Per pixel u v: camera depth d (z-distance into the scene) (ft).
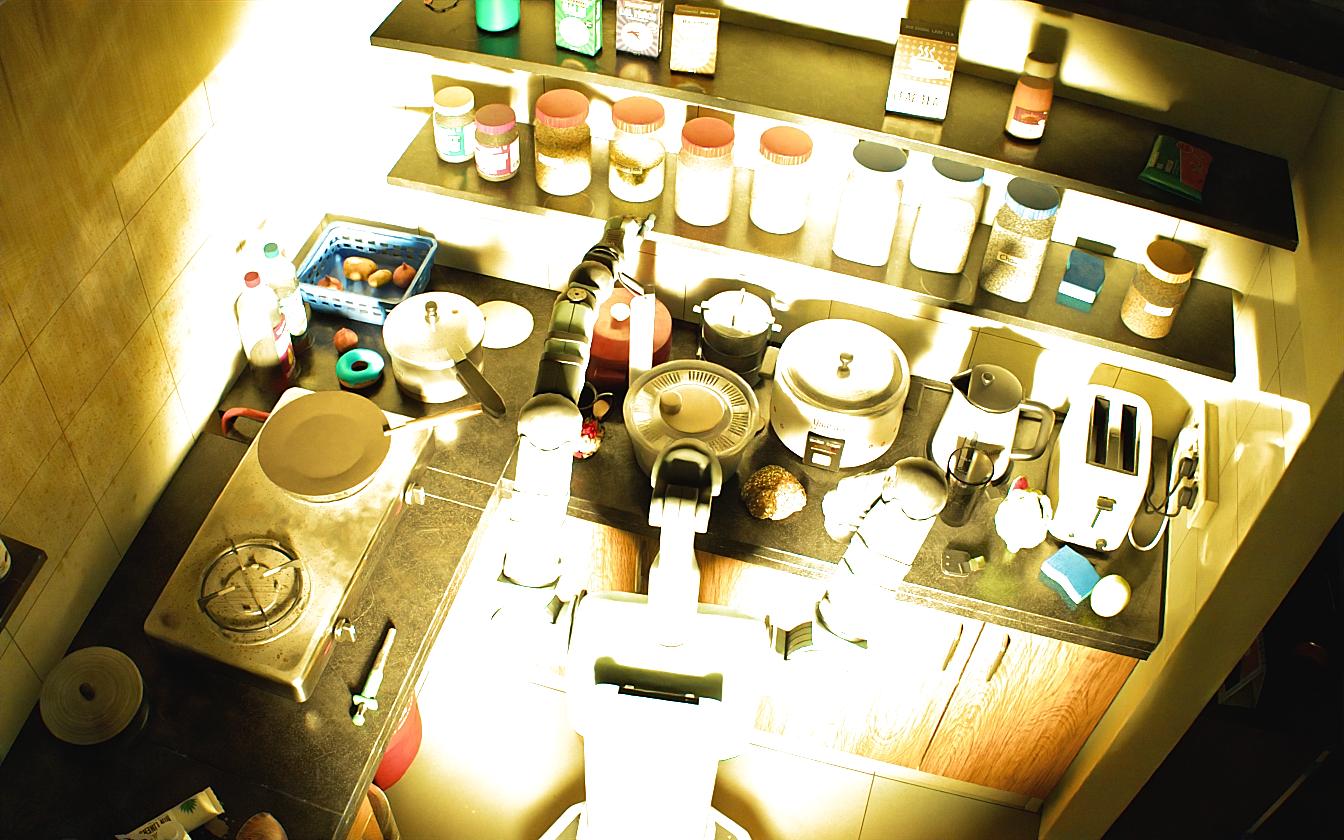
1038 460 8.241
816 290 8.409
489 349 8.689
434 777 9.538
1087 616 7.451
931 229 7.057
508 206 7.574
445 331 8.140
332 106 8.396
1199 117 6.599
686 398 7.844
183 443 7.918
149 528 7.586
